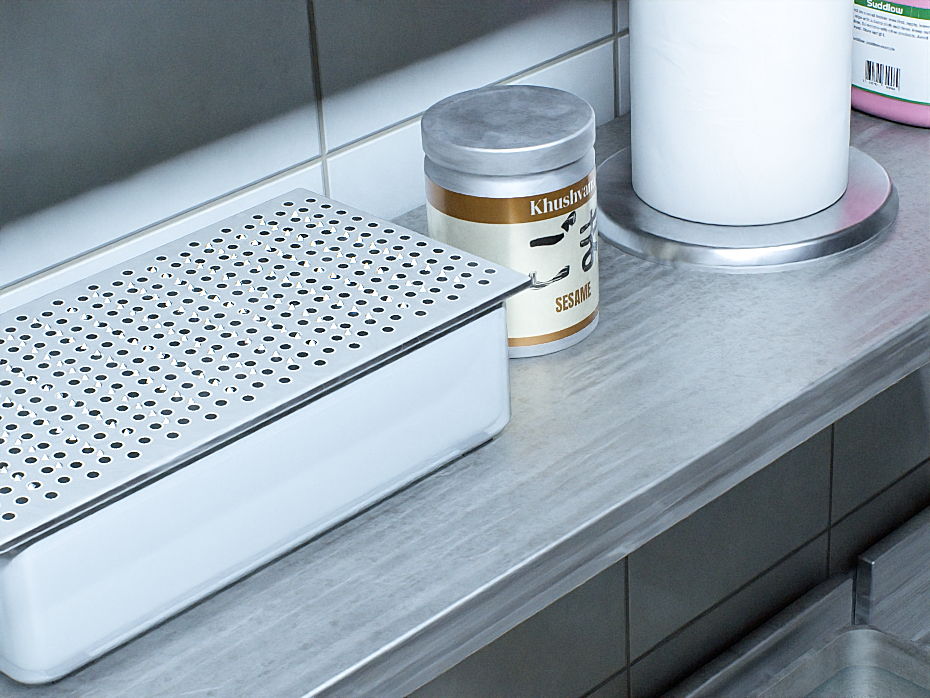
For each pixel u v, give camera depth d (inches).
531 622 47.03
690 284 36.46
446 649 28.59
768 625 53.48
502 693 47.08
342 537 30.05
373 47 38.21
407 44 38.79
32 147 33.58
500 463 31.60
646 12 36.45
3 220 33.61
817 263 36.80
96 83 34.08
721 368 33.79
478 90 34.93
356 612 28.42
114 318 30.63
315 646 27.79
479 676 46.28
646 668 50.94
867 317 35.06
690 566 50.93
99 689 27.21
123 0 33.96
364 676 27.54
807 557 54.76
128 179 35.15
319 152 38.06
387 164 39.38
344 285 31.18
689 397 33.03
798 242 36.64
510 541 29.74
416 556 29.53
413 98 39.33
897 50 41.37
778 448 33.01
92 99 34.13
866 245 37.32
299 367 29.03
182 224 36.29
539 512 30.36
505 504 30.59
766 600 53.95
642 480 30.97
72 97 33.83
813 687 53.59
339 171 38.56
